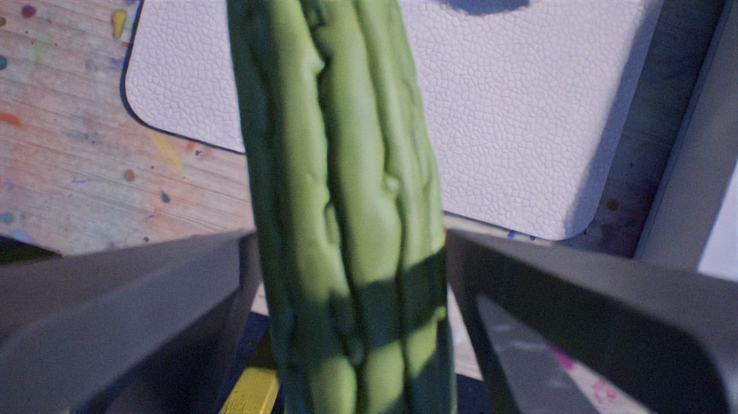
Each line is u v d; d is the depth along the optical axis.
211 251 0.081
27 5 0.293
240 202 0.306
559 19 0.298
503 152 0.304
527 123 0.303
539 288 0.070
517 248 0.085
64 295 0.051
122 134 0.300
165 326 0.066
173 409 0.076
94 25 0.295
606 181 0.311
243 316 0.100
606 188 0.311
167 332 0.067
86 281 0.056
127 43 0.296
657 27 0.304
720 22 0.297
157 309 0.063
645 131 0.309
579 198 0.307
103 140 0.300
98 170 0.302
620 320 0.052
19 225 0.303
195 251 0.078
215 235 0.095
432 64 0.298
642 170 0.311
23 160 0.300
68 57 0.296
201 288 0.078
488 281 0.089
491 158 0.304
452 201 0.305
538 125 0.303
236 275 0.094
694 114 0.294
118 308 0.054
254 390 0.430
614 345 0.053
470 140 0.302
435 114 0.301
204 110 0.297
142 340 0.060
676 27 0.304
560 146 0.304
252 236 0.103
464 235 0.102
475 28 0.297
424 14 0.296
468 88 0.300
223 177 0.304
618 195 0.312
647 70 0.306
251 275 0.104
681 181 0.287
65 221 0.304
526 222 0.308
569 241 0.314
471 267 0.098
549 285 0.067
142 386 0.079
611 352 0.054
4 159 0.300
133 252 0.074
